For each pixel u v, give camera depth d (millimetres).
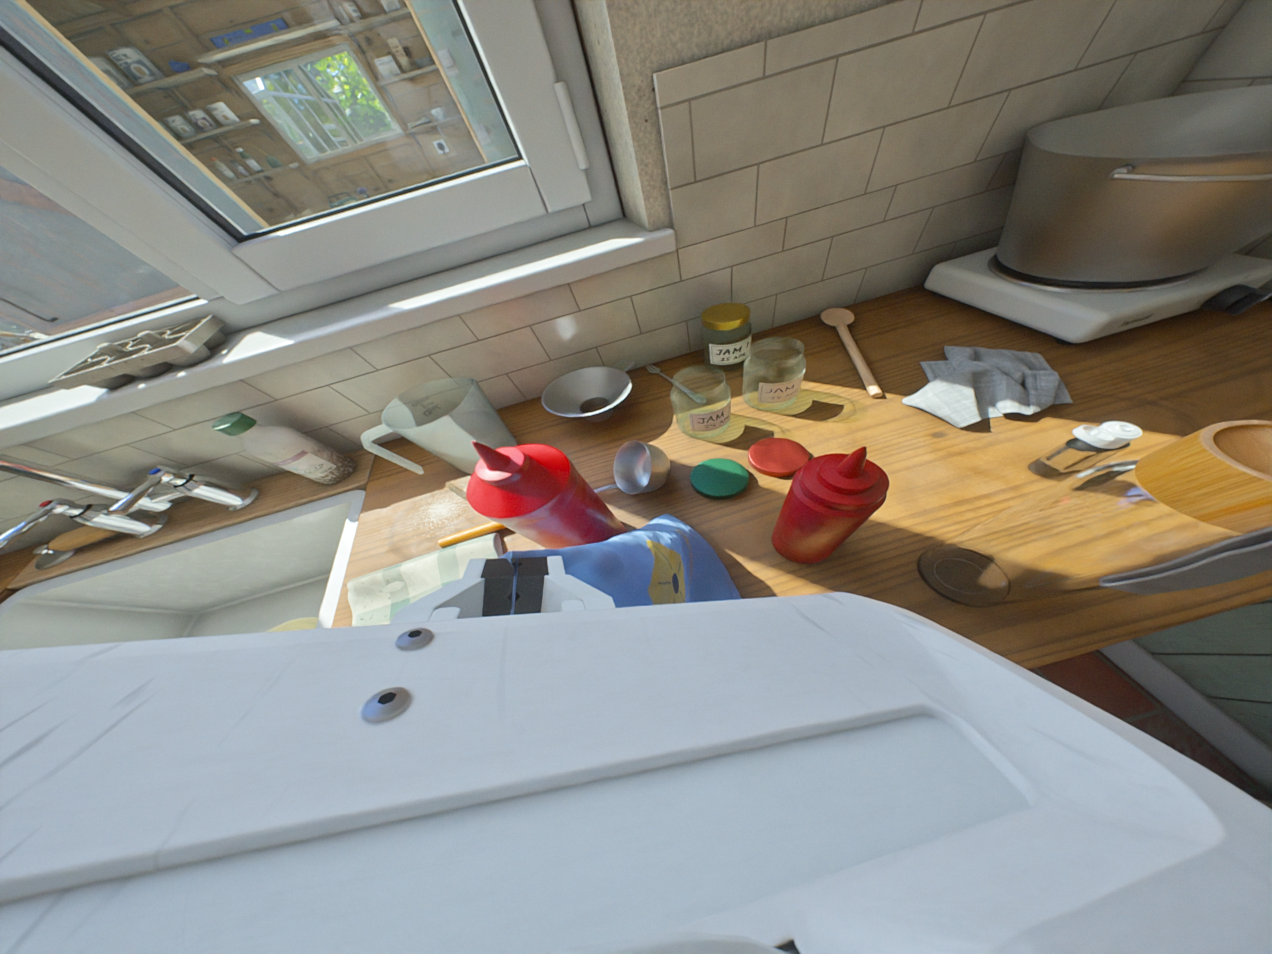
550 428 554
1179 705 758
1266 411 352
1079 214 381
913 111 393
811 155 405
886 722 59
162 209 368
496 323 482
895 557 329
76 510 510
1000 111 415
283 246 418
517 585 109
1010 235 459
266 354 431
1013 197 451
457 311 445
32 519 473
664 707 56
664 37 306
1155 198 338
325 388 501
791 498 249
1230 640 639
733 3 300
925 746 55
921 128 409
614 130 389
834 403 472
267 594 723
